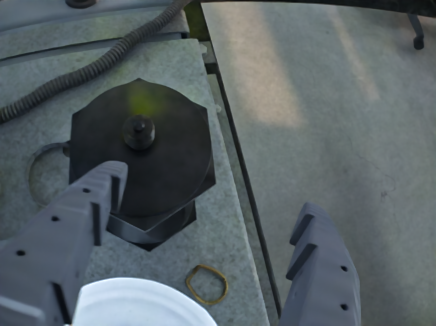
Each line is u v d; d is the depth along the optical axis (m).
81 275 0.062
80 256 0.059
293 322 0.057
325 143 1.048
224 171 0.338
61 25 0.377
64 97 0.335
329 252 0.069
